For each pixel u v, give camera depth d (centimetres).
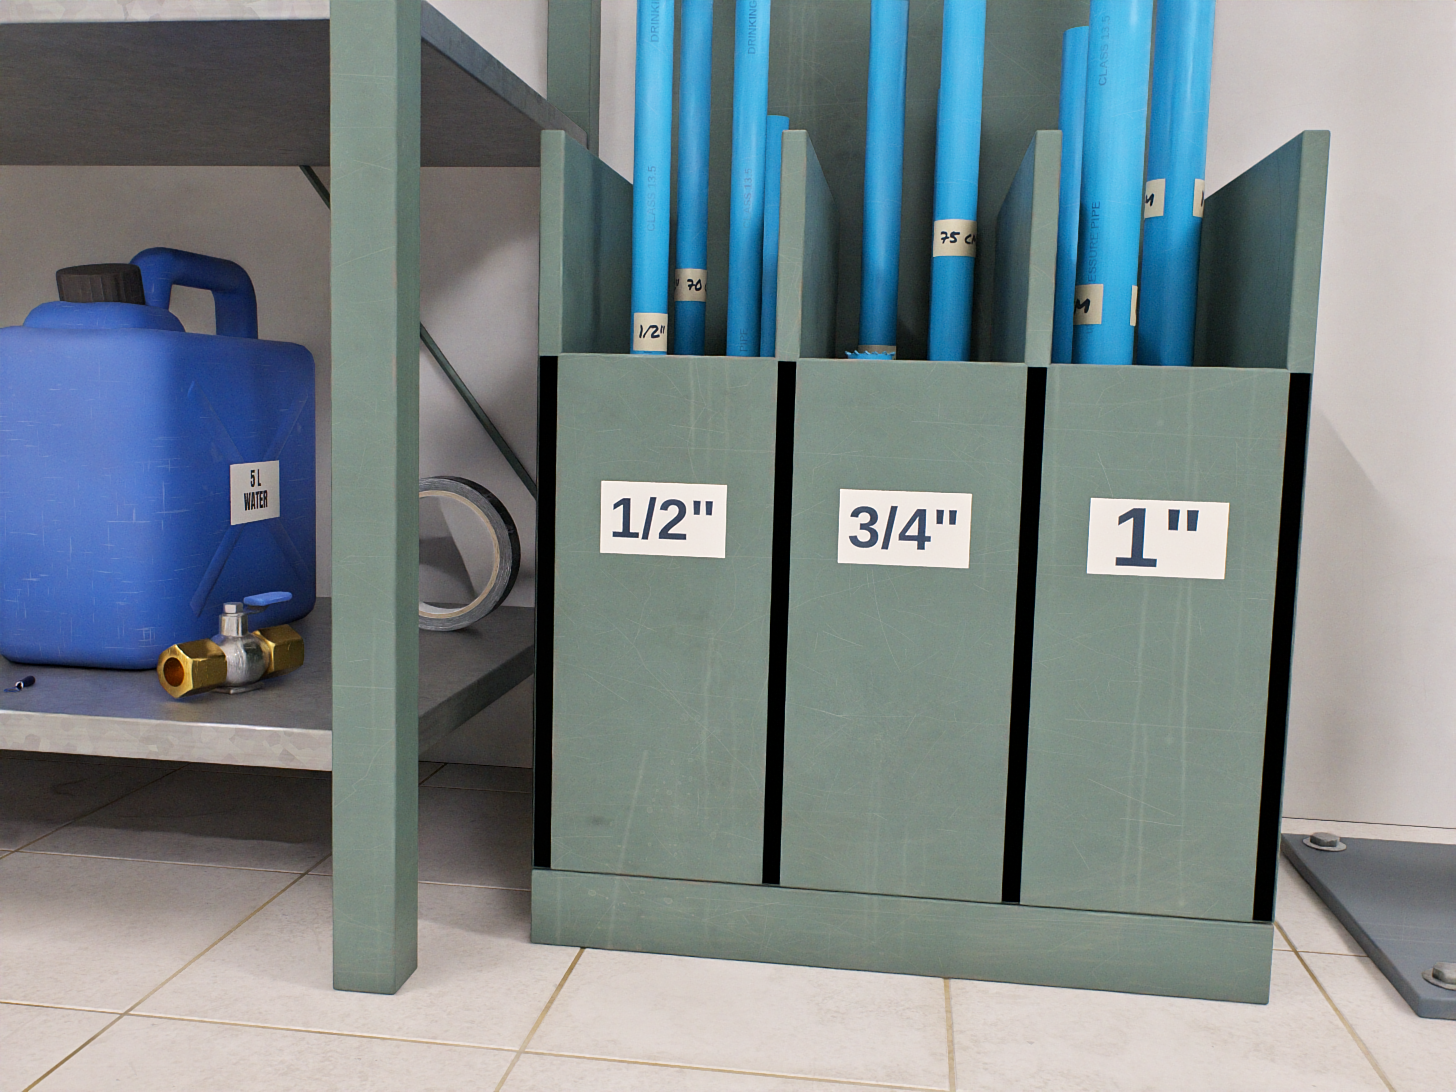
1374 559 104.2
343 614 69.6
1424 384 102.4
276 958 75.7
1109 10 74.3
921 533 73.0
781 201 72.3
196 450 85.2
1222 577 71.0
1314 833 96.9
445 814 102.1
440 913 82.8
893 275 92.5
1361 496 103.9
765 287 101.1
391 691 69.6
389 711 69.7
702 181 93.8
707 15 92.7
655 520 74.9
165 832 96.4
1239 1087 64.1
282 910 82.6
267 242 114.0
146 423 81.4
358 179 67.2
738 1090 62.6
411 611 71.4
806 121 103.5
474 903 84.5
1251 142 102.4
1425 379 102.4
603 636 76.0
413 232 69.5
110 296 83.3
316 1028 67.5
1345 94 101.2
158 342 81.6
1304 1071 65.8
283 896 84.9
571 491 75.5
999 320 93.6
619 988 73.0
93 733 72.4
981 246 102.6
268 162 110.4
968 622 73.1
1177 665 71.8
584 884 77.6
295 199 113.3
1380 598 104.4
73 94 86.1
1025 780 73.5
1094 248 75.7
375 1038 66.8
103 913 81.4
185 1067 63.3
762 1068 64.7
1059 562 72.1
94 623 82.5
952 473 72.5
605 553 75.5
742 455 73.9
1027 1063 65.9
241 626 78.6
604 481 75.1
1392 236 101.7
